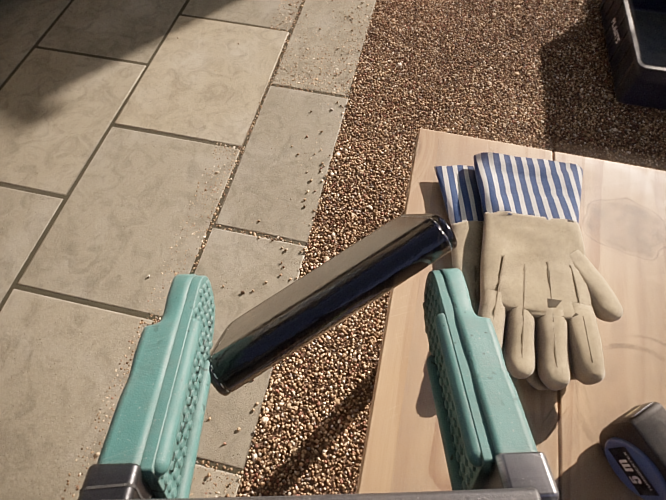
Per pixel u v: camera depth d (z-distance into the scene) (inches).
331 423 45.15
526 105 66.60
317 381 46.86
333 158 61.39
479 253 19.33
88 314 49.84
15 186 57.98
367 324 50.20
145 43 71.67
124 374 46.81
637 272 19.68
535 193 20.17
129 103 65.22
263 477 42.70
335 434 44.49
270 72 68.83
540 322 17.12
